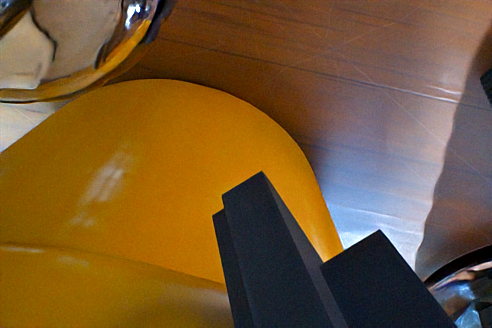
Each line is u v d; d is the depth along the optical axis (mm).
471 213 186
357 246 60
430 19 152
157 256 88
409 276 52
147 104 143
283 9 153
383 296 52
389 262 55
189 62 163
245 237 55
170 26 158
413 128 170
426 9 151
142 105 142
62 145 121
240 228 57
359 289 54
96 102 148
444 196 183
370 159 177
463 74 160
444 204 185
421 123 169
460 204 184
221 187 114
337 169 180
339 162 178
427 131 170
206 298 74
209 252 94
